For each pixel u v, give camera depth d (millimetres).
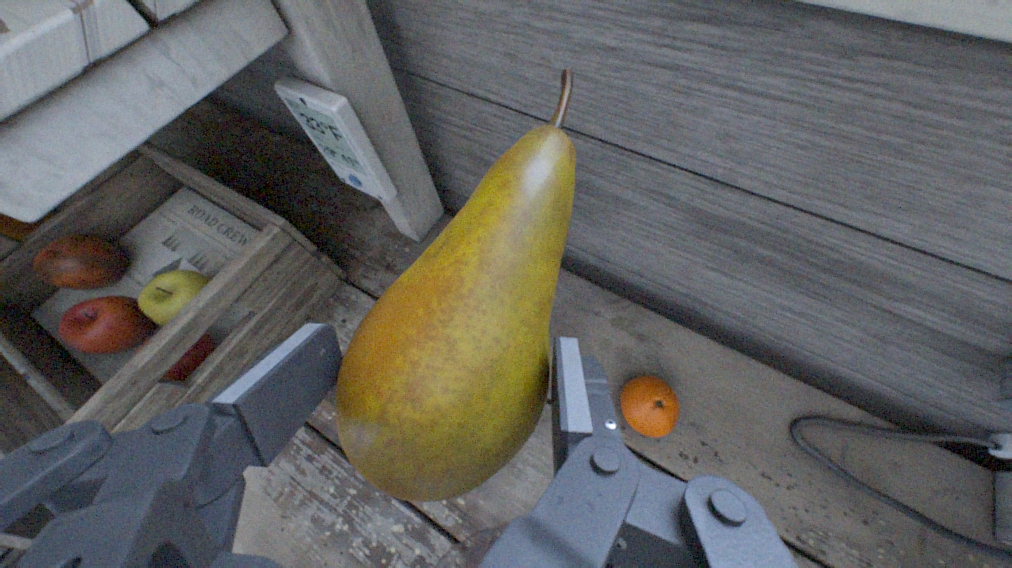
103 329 373
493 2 235
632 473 58
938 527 253
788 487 326
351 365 95
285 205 520
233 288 321
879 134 184
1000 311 227
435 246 107
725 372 375
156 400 305
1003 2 122
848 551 303
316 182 537
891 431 335
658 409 316
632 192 312
